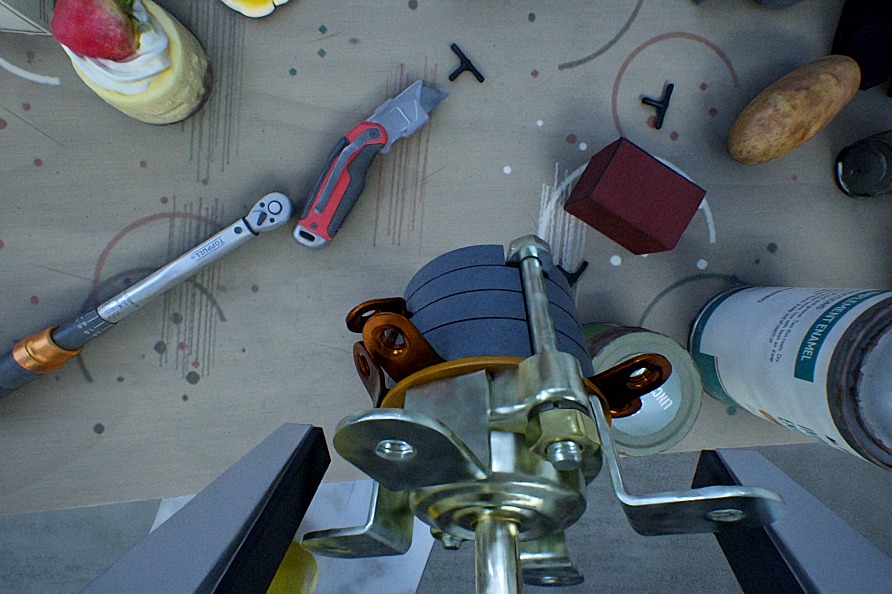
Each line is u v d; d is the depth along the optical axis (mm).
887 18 296
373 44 313
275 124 312
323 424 329
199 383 321
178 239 313
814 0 332
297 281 321
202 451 324
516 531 52
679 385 272
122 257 311
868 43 308
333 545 62
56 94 302
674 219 283
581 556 1137
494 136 323
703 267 340
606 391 57
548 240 331
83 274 311
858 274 349
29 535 1043
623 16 323
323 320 324
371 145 297
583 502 52
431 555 1111
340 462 332
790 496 52
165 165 309
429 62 316
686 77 329
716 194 337
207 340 319
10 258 307
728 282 342
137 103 273
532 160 326
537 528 56
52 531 1045
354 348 69
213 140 310
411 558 511
